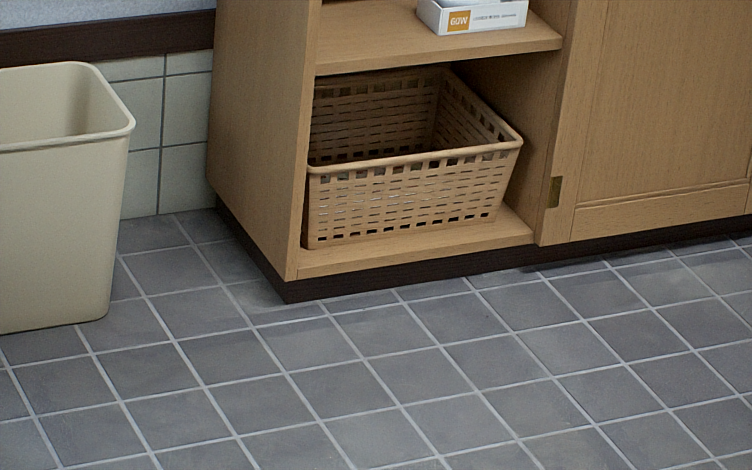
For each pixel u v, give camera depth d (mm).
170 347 2777
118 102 2726
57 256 2724
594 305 2978
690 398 2792
